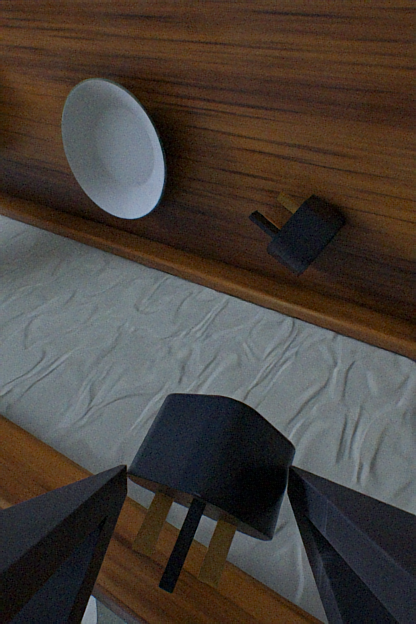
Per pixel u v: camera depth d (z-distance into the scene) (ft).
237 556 0.627
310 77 0.847
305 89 0.863
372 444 0.782
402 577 0.229
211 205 1.135
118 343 0.997
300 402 0.860
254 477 0.408
